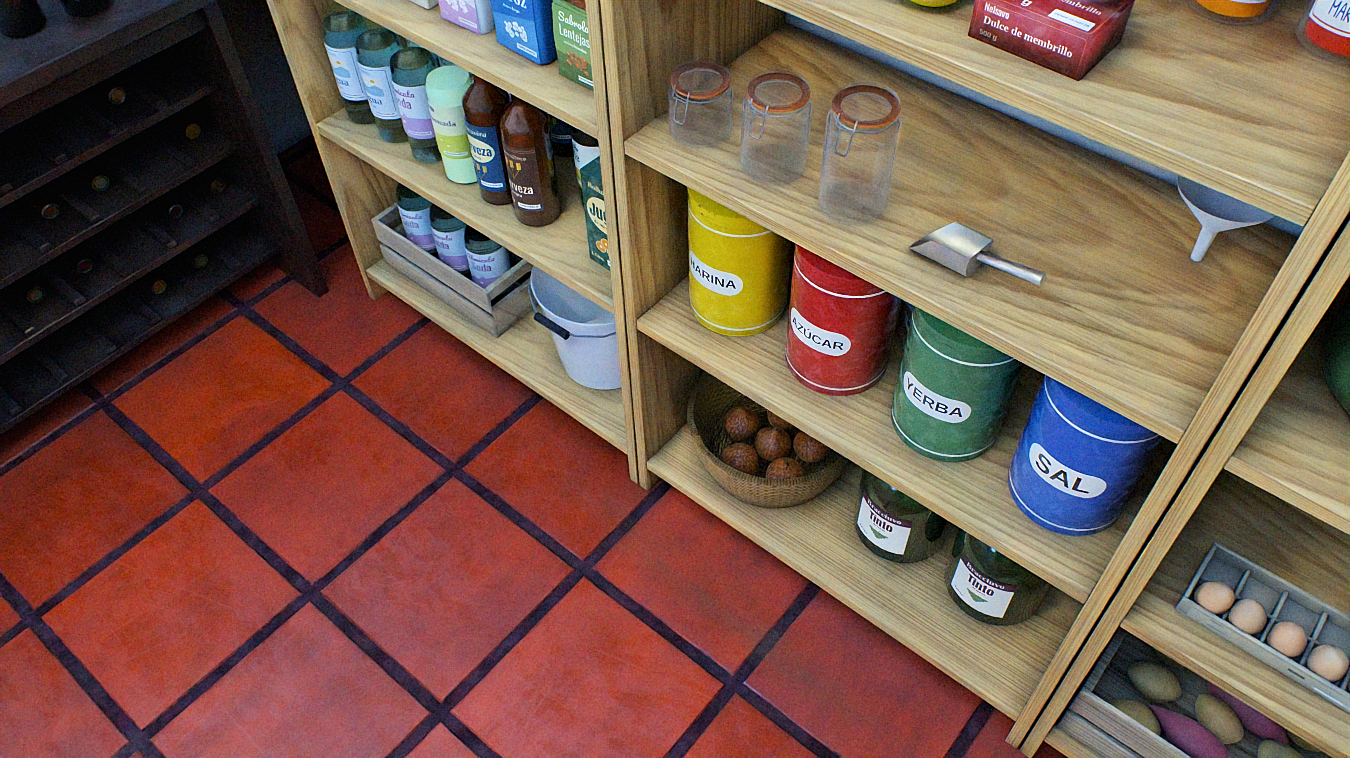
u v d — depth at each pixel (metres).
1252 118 0.949
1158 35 1.036
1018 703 1.701
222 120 2.169
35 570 2.005
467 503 2.086
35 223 2.045
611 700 1.820
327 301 2.453
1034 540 1.438
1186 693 1.695
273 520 2.068
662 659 1.867
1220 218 1.238
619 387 2.134
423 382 2.289
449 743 1.777
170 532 2.055
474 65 1.568
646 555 2.003
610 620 1.917
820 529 1.917
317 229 2.614
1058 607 1.809
